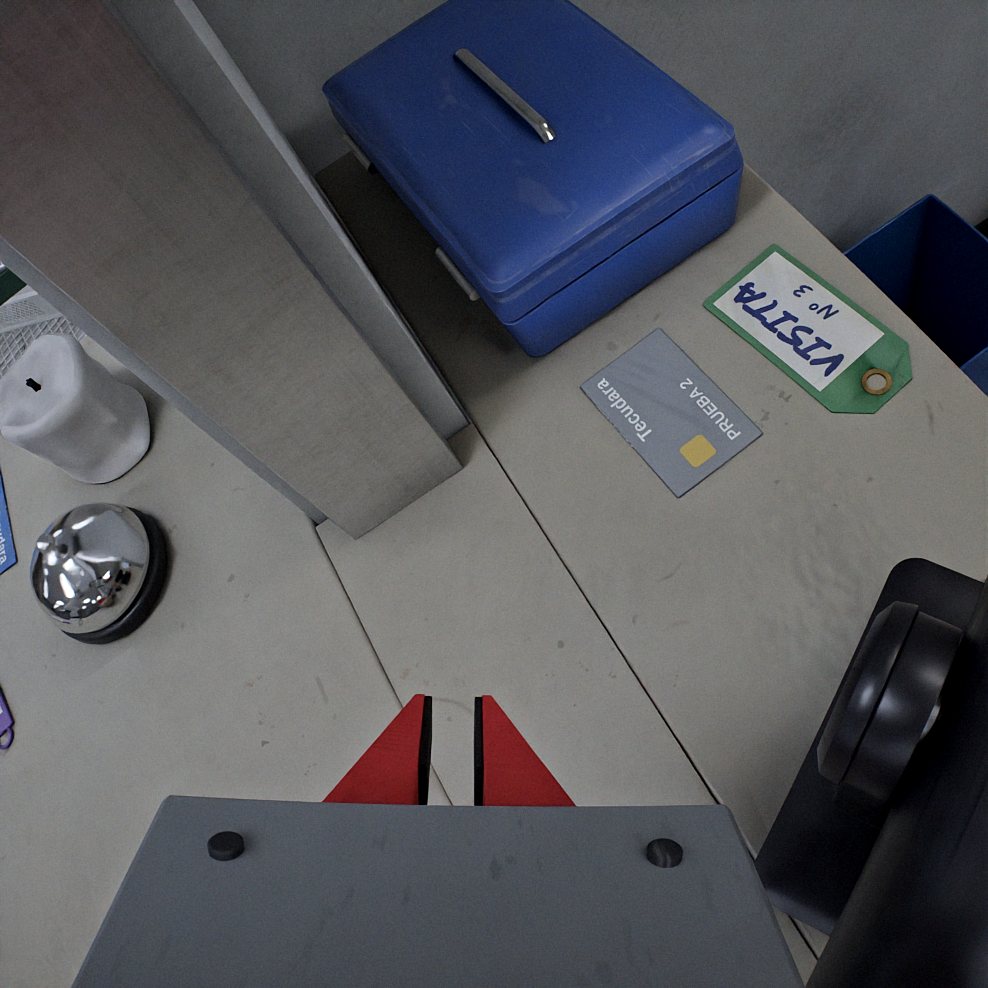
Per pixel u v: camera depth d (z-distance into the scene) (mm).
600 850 148
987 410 411
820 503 419
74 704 498
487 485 475
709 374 462
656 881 140
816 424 434
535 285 439
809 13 845
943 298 1231
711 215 469
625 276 472
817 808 326
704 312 478
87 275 283
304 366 367
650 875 142
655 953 125
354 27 645
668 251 475
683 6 771
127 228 278
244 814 153
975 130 1146
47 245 267
